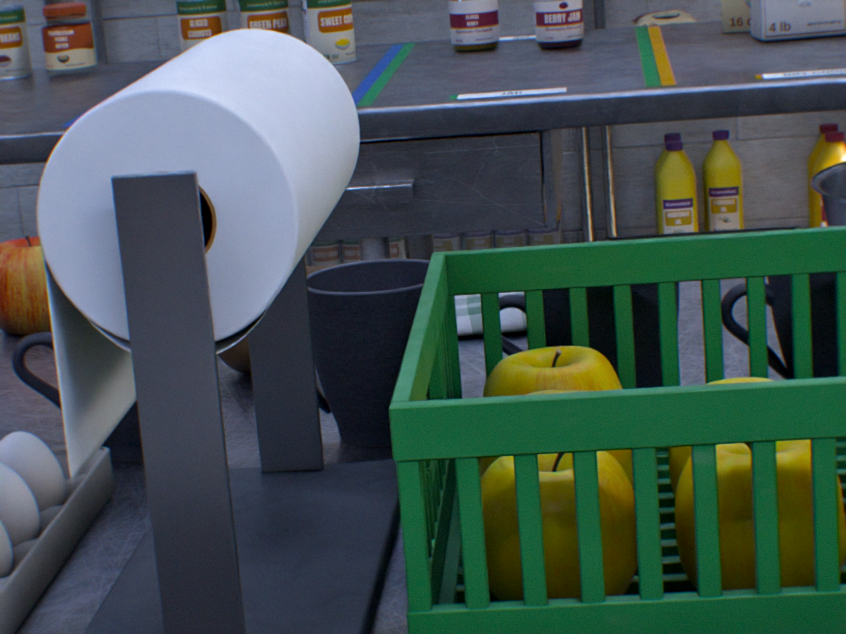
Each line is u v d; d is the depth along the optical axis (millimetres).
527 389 1039
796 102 2527
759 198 5056
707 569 841
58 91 3026
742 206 4933
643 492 834
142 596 951
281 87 919
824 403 819
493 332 1123
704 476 831
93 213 841
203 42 1018
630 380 1125
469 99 2588
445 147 2598
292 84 940
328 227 2636
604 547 878
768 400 820
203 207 882
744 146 5027
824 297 1145
